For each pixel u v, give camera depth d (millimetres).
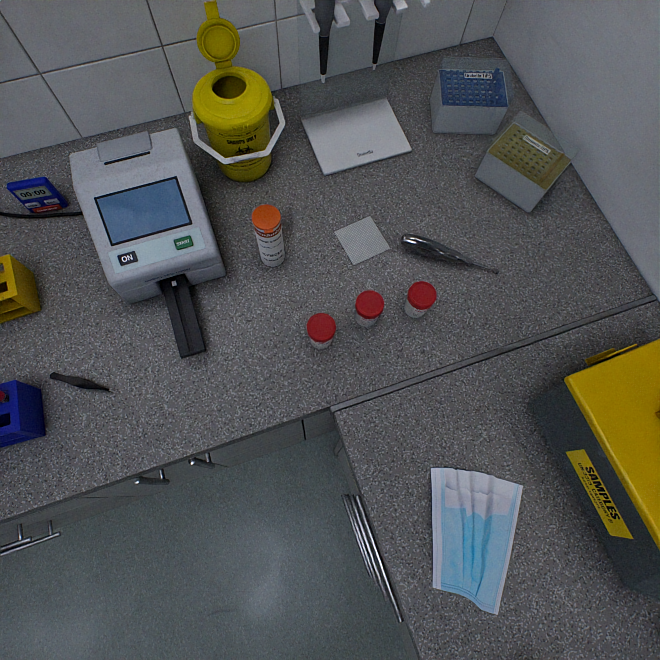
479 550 656
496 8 932
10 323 756
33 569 1449
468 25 947
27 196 778
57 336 751
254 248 812
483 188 866
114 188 678
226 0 740
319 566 1473
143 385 729
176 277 755
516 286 802
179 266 709
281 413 720
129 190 681
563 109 873
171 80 835
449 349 761
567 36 813
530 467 704
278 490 1544
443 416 725
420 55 969
